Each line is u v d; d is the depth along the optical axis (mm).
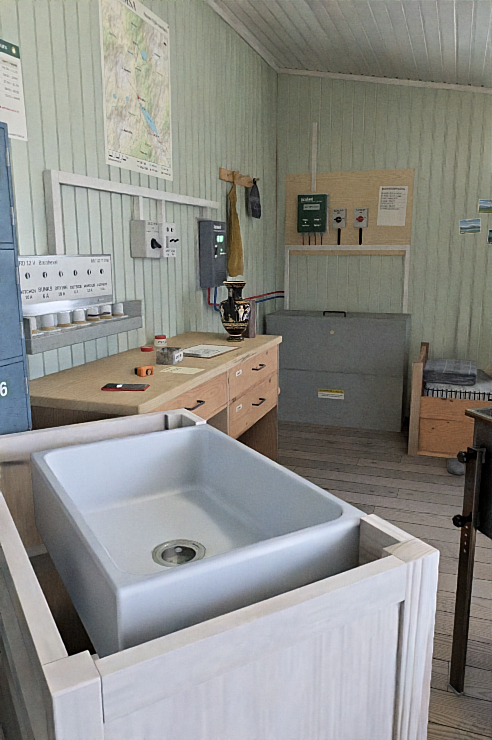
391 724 914
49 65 2080
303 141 4579
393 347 4209
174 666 675
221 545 1244
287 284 4798
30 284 2010
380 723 900
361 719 875
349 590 802
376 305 4630
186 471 1533
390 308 4604
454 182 4277
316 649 800
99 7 2327
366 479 3425
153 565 1166
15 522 1488
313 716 820
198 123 3270
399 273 4524
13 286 1531
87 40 2276
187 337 3073
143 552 1216
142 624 820
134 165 2650
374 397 4326
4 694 1305
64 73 2160
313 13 3269
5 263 1499
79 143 2270
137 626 817
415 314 4541
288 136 4618
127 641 813
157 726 687
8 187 1494
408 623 880
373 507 3053
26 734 951
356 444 4040
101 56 2360
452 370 3879
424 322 4530
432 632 914
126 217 2624
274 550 920
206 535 1287
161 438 1485
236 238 3687
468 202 4264
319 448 3962
